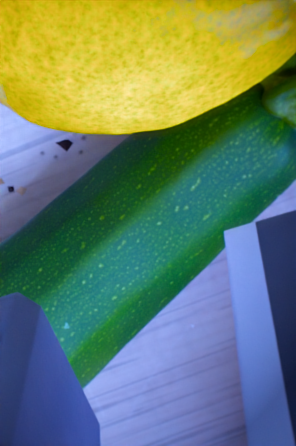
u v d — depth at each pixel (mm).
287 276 86
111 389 314
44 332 101
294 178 251
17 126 273
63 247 252
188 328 306
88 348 255
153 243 248
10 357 93
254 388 74
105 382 312
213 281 299
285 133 242
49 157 277
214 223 248
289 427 68
